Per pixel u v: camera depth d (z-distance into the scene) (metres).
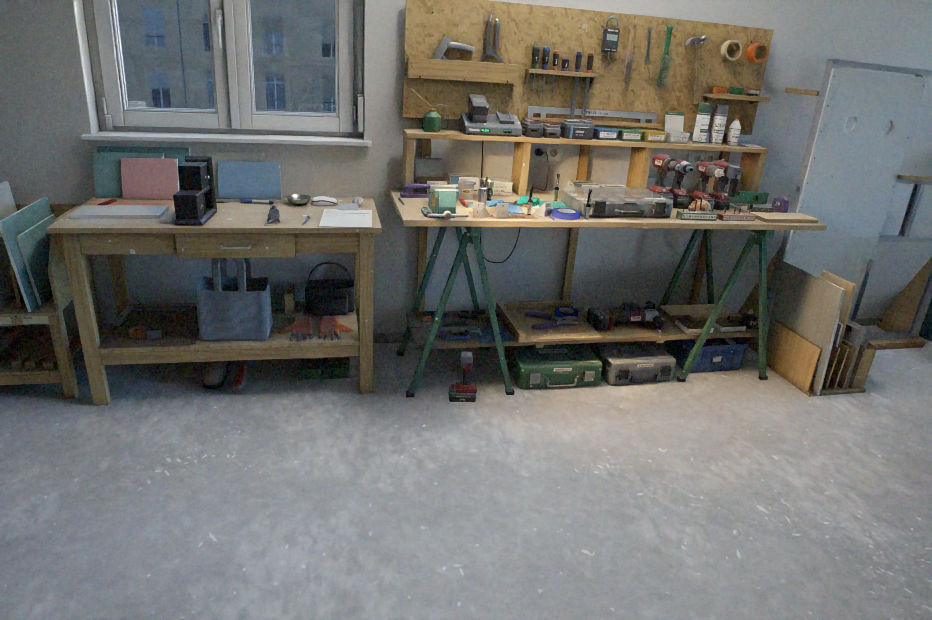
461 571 1.892
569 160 3.160
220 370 2.806
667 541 2.066
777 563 1.994
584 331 2.993
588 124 2.912
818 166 3.126
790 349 3.193
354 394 2.828
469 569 1.902
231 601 1.728
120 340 2.569
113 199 2.634
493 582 1.860
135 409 2.591
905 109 3.102
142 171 2.701
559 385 2.976
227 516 2.043
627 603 1.813
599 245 3.386
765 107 3.269
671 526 2.136
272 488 2.191
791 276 3.158
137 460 2.279
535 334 2.924
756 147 3.150
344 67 2.842
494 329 2.756
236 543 1.935
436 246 3.021
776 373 3.295
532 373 2.926
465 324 3.000
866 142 3.130
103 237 2.344
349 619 1.702
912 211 3.386
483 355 3.280
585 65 2.940
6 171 2.636
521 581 1.870
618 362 3.019
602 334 3.010
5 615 1.616
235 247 2.412
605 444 2.581
